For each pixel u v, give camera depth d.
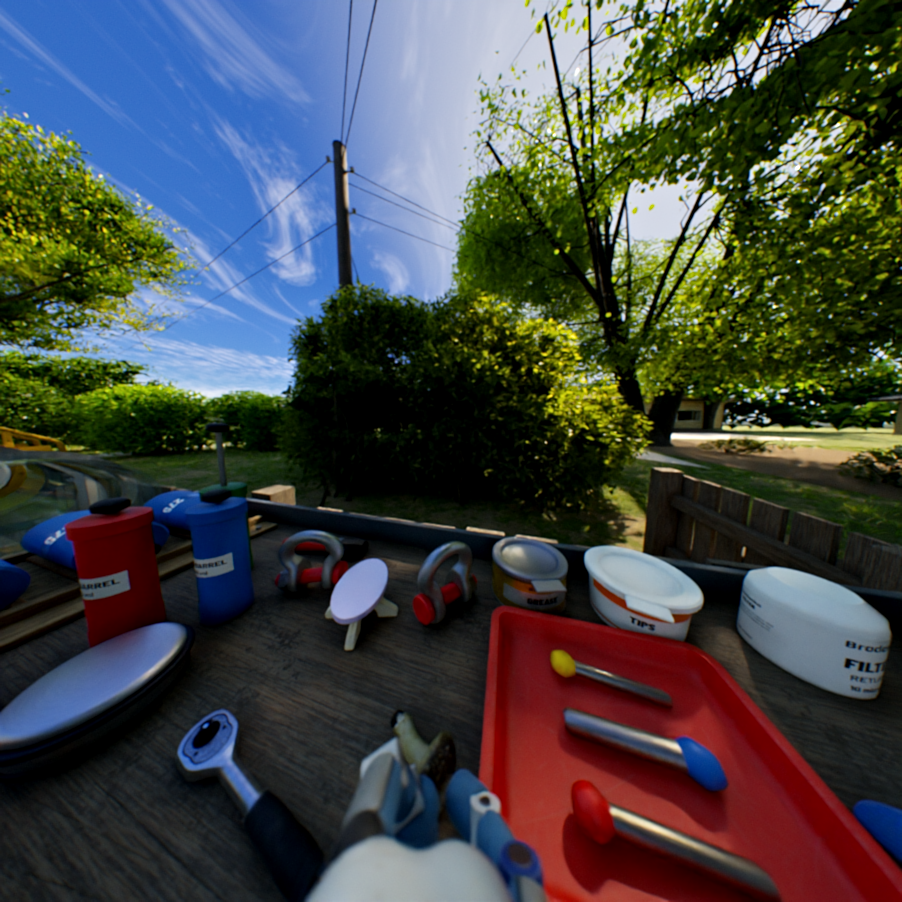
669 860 0.124
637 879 0.122
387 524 0.452
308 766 0.162
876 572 0.444
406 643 0.251
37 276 4.058
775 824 0.138
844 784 0.155
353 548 0.398
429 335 2.523
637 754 0.161
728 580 0.304
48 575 0.345
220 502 0.281
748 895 0.115
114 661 0.199
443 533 0.418
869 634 0.195
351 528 0.479
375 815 0.081
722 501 0.876
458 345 2.538
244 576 0.291
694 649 0.224
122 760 0.165
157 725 0.184
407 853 0.071
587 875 0.123
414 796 0.114
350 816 0.084
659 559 0.331
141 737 0.177
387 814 0.085
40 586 0.323
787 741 0.160
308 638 0.257
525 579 0.277
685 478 1.069
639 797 0.148
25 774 0.156
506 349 2.186
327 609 0.296
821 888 0.119
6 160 3.890
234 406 5.303
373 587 0.279
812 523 0.614
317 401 2.246
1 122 3.692
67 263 3.851
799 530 0.641
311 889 0.116
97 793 0.150
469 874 0.067
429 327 2.352
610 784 0.153
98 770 0.160
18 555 0.374
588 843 0.132
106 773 0.159
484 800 0.122
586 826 0.131
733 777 0.156
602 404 2.254
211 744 0.166
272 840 0.127
